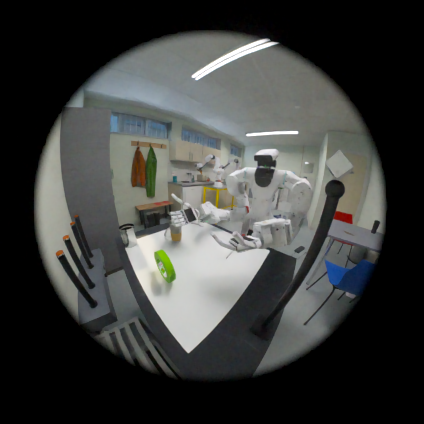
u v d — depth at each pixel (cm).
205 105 181.4
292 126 213.2
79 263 43.3
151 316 24.4
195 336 20.9
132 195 211.1
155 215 209.0
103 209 92.3
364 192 143.3
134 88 113.5
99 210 89.5
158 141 221.6
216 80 113.1
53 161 42.9
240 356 16.0
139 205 224.0
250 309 28.6
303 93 101.0
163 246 57.3
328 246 86.9
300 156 341.0
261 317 24.9
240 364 14.1
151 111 188.9
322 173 218.1
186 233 71.8
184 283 37.5
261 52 59.4
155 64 78.0
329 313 62.8
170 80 110.3
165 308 27.6
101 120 69.7
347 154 156.7
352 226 98.1
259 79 100.2
